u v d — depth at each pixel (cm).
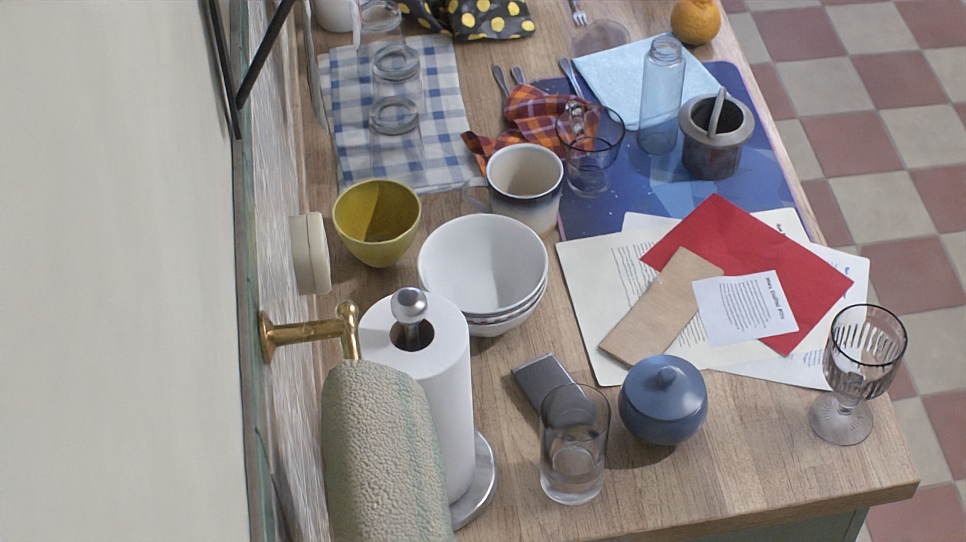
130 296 44.0
